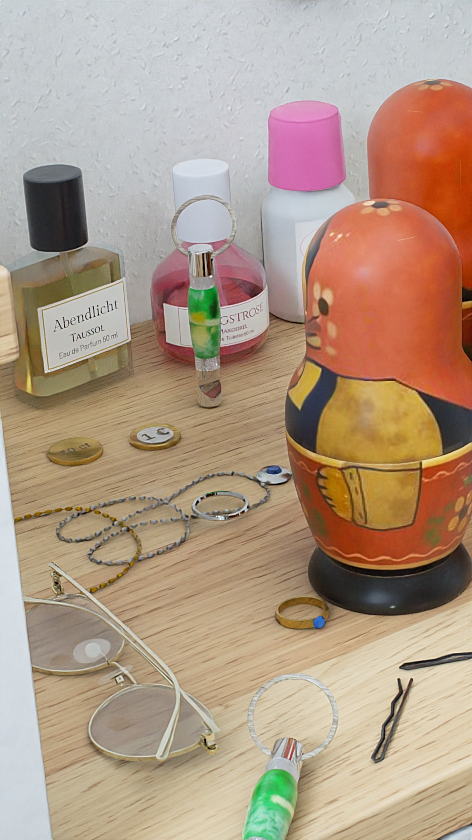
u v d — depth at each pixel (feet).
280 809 1.981
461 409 2.276
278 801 1.988
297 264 3.162
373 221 2.220
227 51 3.187
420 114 2.606
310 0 3.243
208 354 2.896
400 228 2.213
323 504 2.326
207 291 2.854
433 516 2.309
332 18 3.280
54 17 2.993
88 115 3.084
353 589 2.379
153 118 3.152
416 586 2.369
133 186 3.175
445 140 2.596
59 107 3.051
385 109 2.649
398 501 2.284
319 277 2.233
